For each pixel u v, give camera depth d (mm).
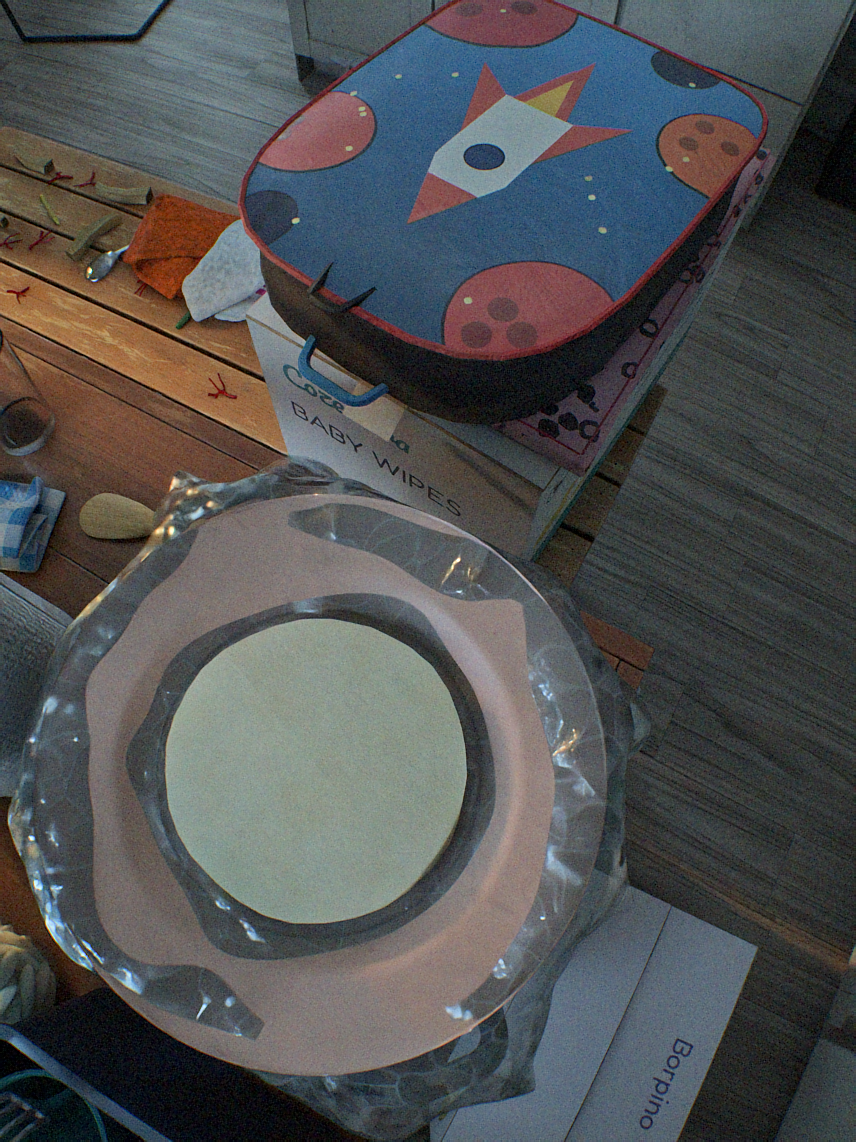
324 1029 292
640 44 583
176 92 1890
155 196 1094
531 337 472
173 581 363
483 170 523
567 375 524
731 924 1153
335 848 319
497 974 298
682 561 1379
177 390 961
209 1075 383
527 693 343
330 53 1733
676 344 897
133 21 2034
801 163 1769
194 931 311
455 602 359
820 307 1594
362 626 355
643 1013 848
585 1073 819
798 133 1813
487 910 310
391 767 331
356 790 327
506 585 358
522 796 328
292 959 309
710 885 1177
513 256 496
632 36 589
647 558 1382
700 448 1464
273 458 558
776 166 1431
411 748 334
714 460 1454
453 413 539
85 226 1076
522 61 572
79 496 551
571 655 345
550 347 470
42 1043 316
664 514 1413
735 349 1550
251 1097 384
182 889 322
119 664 349
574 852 315
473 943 304
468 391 513
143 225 1020
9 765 407
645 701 1289
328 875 315
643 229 501
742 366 1534
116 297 1021
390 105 554
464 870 325
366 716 339
